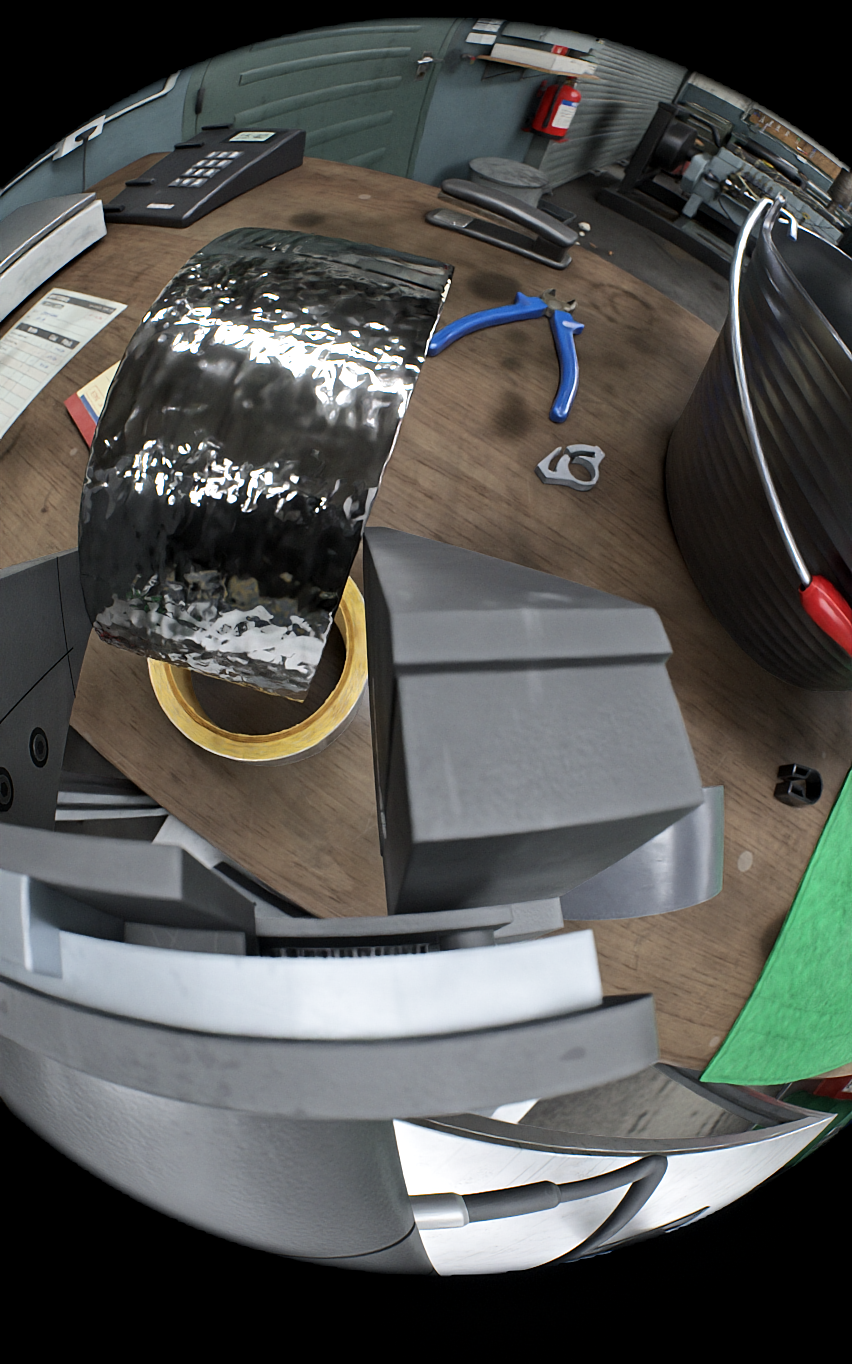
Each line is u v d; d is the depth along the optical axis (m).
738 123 1.844
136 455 0.090
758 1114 0.383
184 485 0.094
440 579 0.064
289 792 0.290
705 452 0.296
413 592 0.057
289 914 0.903
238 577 0.105
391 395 0.096
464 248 0.426
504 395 0.379
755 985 0.295
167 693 0.250
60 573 0.102
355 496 0.099
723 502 0.288
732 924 0.306
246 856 0.277
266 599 0.108
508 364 0.388
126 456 0.090
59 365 0.334
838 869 0.325
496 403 0.376
